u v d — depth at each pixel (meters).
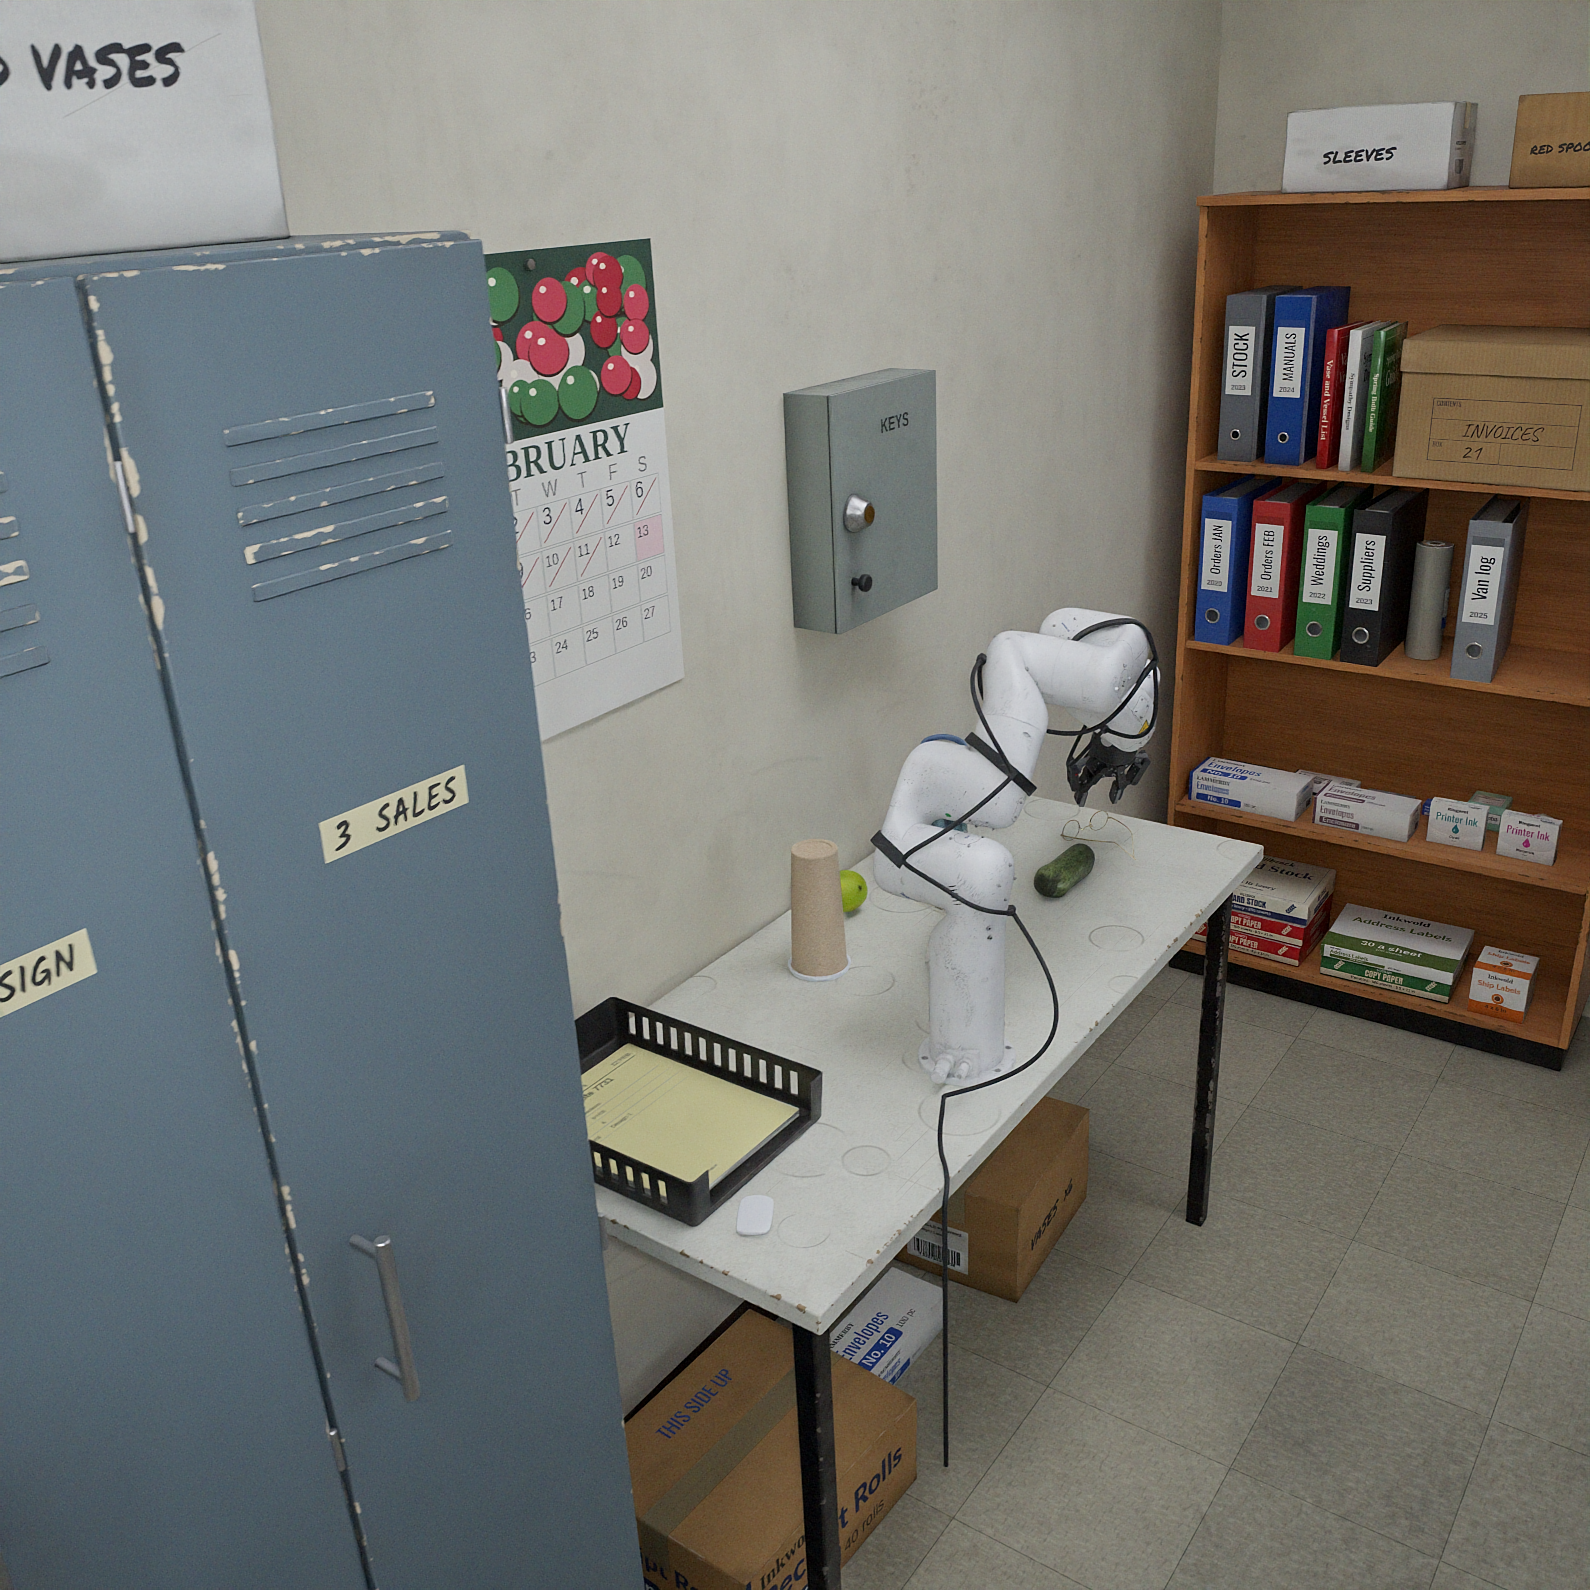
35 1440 0.904
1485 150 2.844
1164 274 3.044
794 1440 2.089
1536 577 3.045
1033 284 2.597
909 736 2.545
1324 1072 3.157
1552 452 2.687
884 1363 2.352
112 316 0.810
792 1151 1.745
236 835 0.942
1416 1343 2.427
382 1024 1.075
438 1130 1.143
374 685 1.010
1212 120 3.097
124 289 0.813
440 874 1.094
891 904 2.317
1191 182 3.068
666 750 2.009
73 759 0.842
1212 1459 2.231
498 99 1.563
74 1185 0.894
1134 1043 3.295
